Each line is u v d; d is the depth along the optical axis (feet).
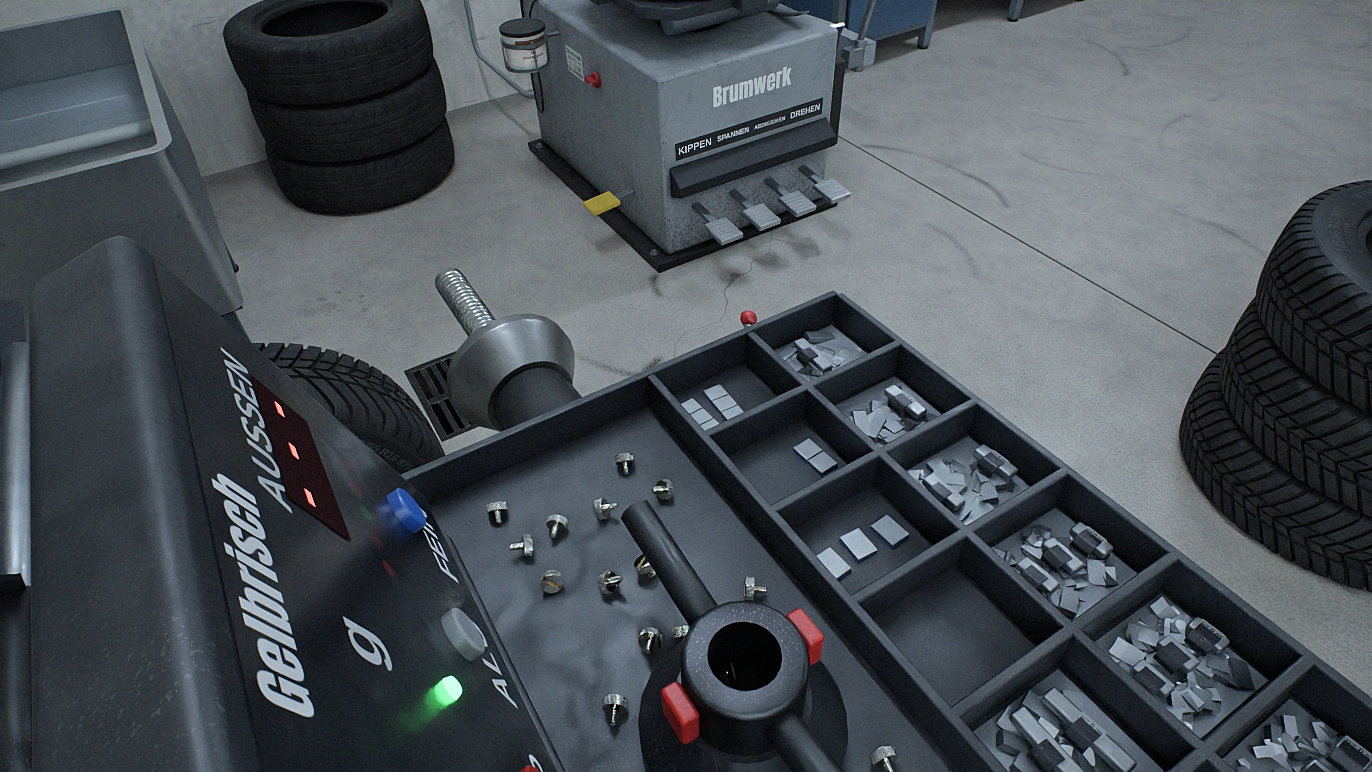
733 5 6.724
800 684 1.411
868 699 1.704
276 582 0.843
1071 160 9.075
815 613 1.858
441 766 0.911
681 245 7.789
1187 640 1.730
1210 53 11.116
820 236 8.128
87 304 1.035
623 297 7.498
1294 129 9.418
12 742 1.682
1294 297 4.664
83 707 0.647
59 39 6.498
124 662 0.662
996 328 6.973
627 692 1.735
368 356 7.006
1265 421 4.916
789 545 1.882
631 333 7.105
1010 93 10.413
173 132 5.817
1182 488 5.629
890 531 2.001
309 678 0.774
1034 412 6.219
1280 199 8.319
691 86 6.815
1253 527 5.196
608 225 8.427
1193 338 6.783
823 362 2.406
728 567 1.958
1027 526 2.006
